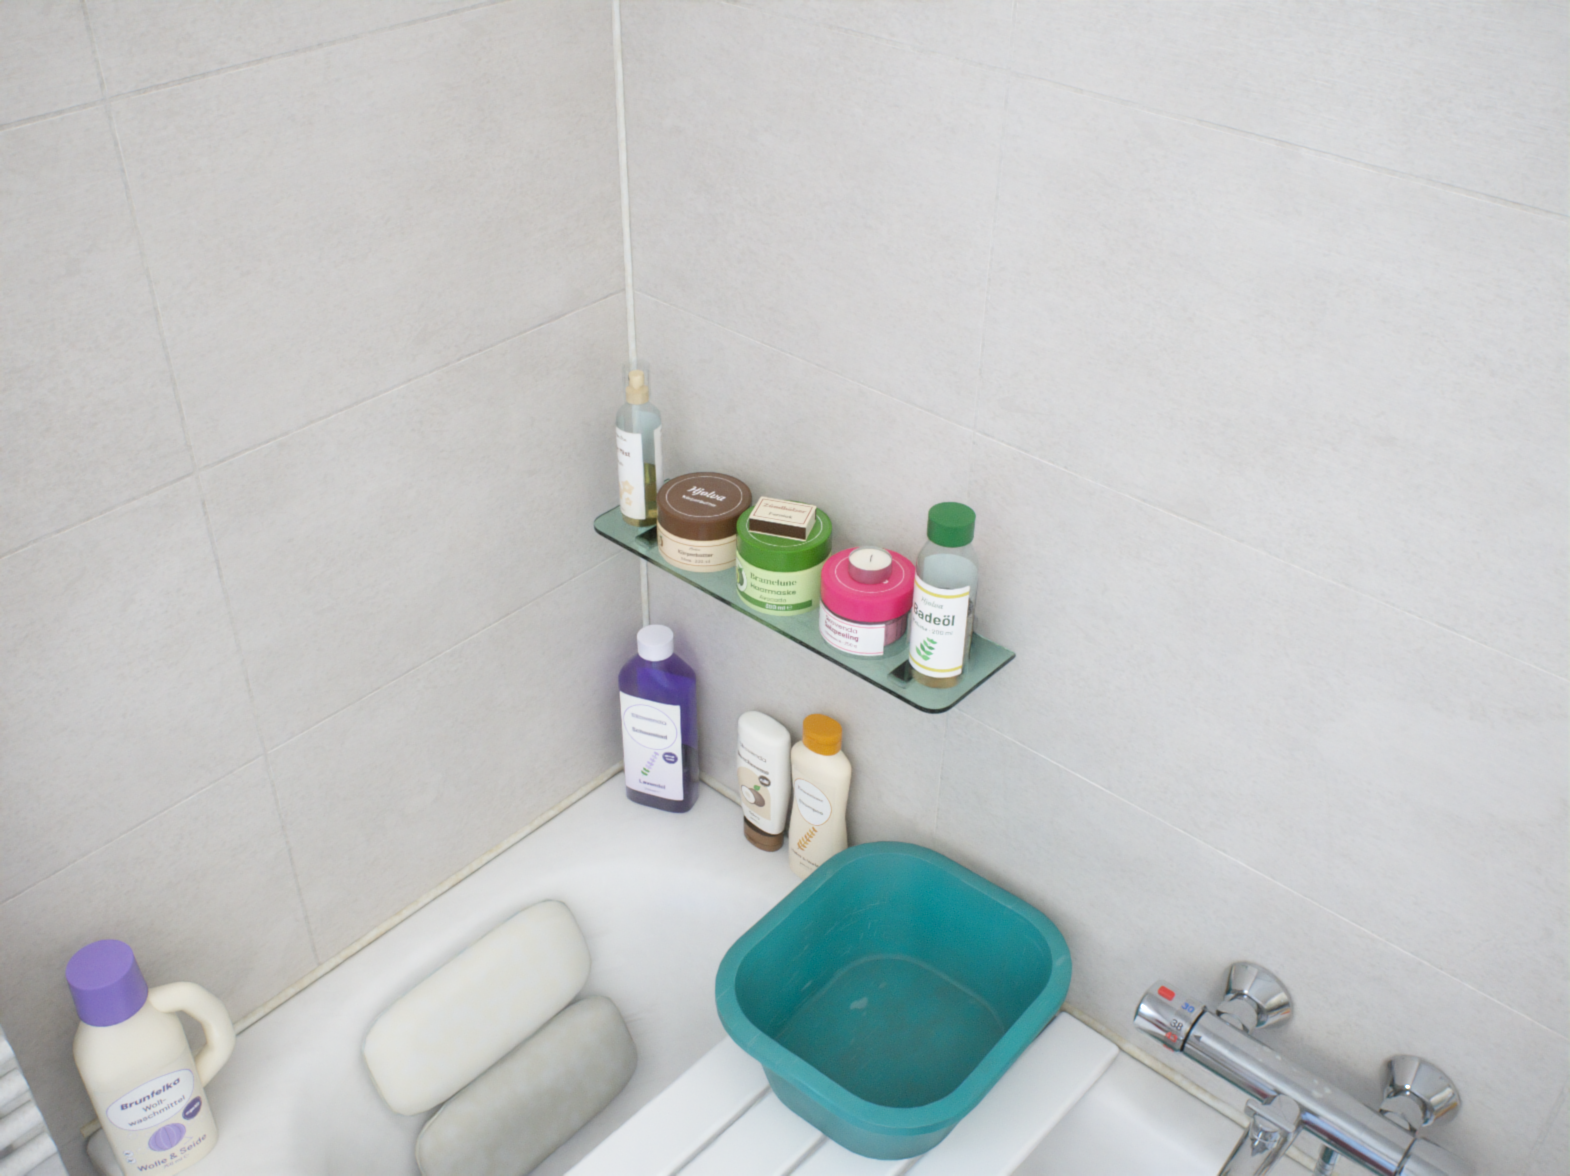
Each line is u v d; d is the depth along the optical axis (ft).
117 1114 4.284
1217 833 4.279
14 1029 4.288
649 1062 5.695
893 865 5.005
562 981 5.340
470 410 4.669
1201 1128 4.689
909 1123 4.158
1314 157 3.247
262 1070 4.827
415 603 4.818
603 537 5.385
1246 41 3.237
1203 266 3.540
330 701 4.710
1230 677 4.009
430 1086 4.992
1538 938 3.712
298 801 4.775
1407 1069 4.121
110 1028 4.166
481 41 4.156
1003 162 3.789
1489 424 3.242
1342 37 3.098
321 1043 4.931
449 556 4.849
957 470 4.349
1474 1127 4.107
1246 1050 4.183
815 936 4.911
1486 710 3.541
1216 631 3.975
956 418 4.266
